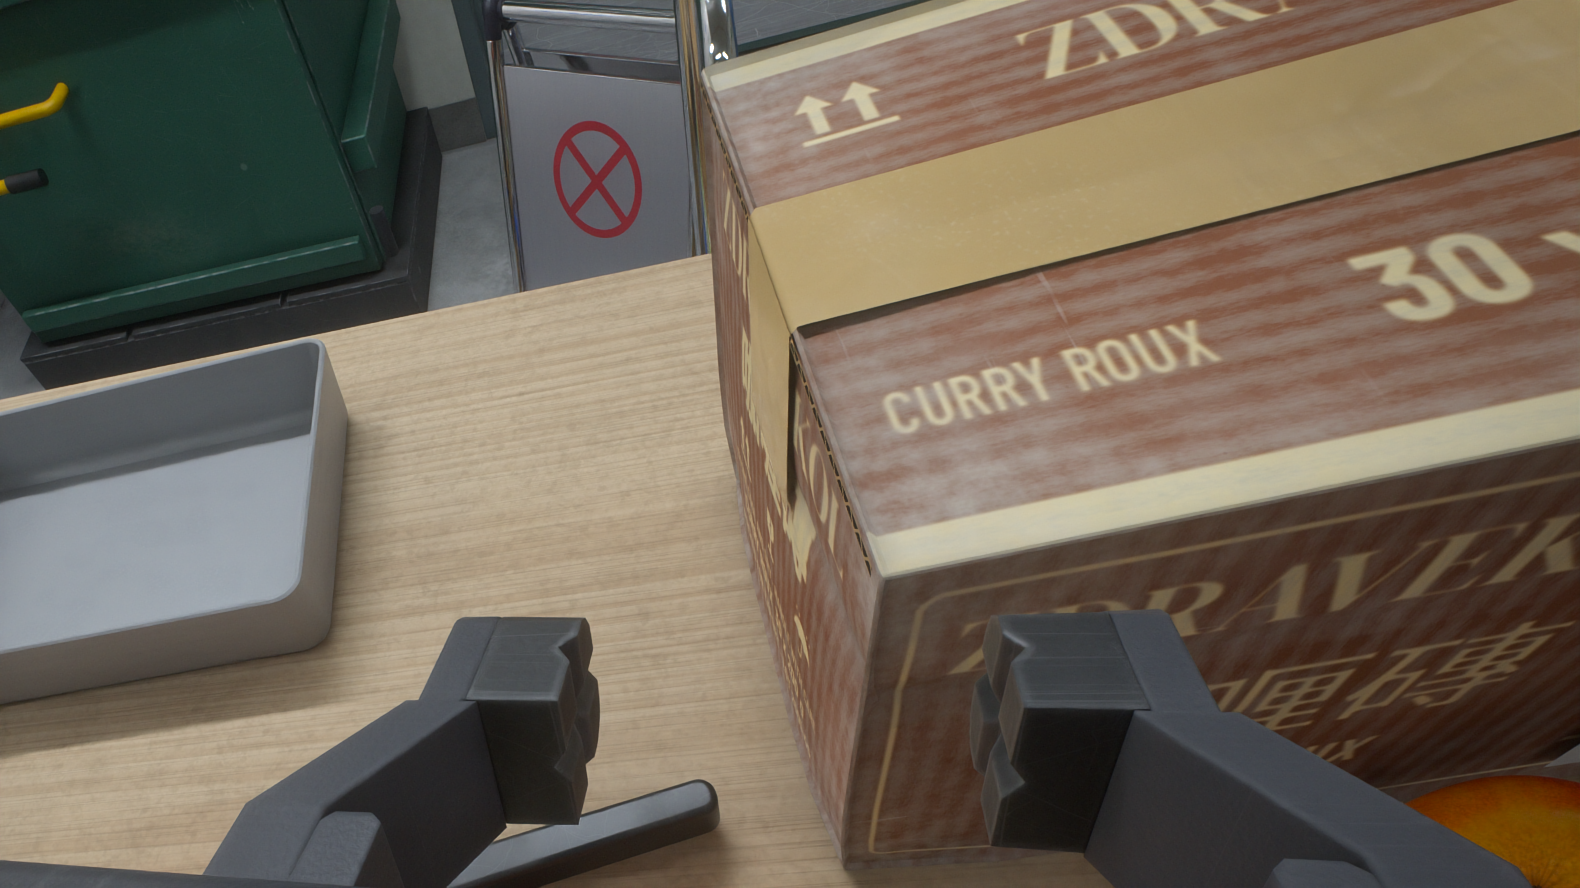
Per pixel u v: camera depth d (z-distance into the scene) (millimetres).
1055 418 184
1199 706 75
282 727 406
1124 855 82
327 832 78
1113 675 80
